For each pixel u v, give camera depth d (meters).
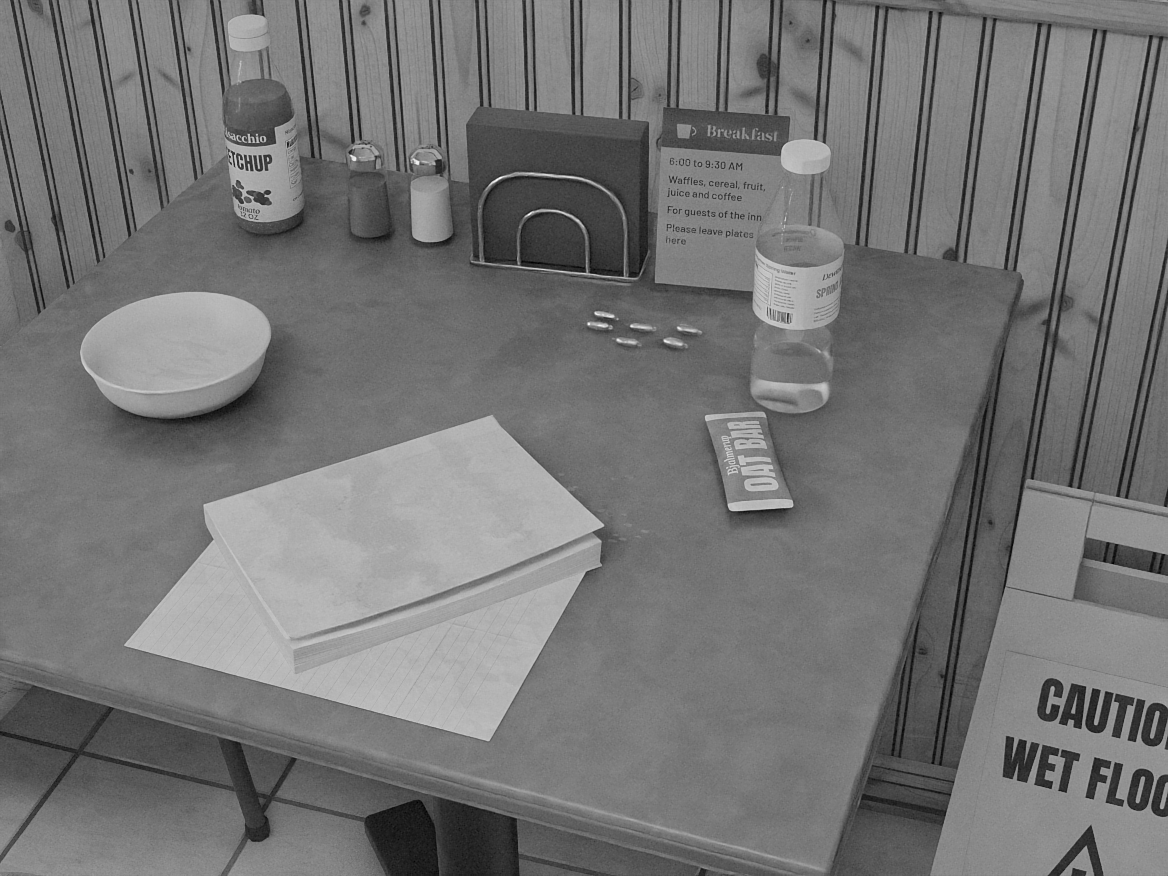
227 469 1.276
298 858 1.937
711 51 1.548
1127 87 1.453
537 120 1.453
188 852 1.945
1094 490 1.681
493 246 1.509
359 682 1.089
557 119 1.454
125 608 1.150
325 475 1.227
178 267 1.519
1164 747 1.500
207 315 1.392
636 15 1.550
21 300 1.959
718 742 1.045
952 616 1.817
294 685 1.088
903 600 1.148
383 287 1.486
